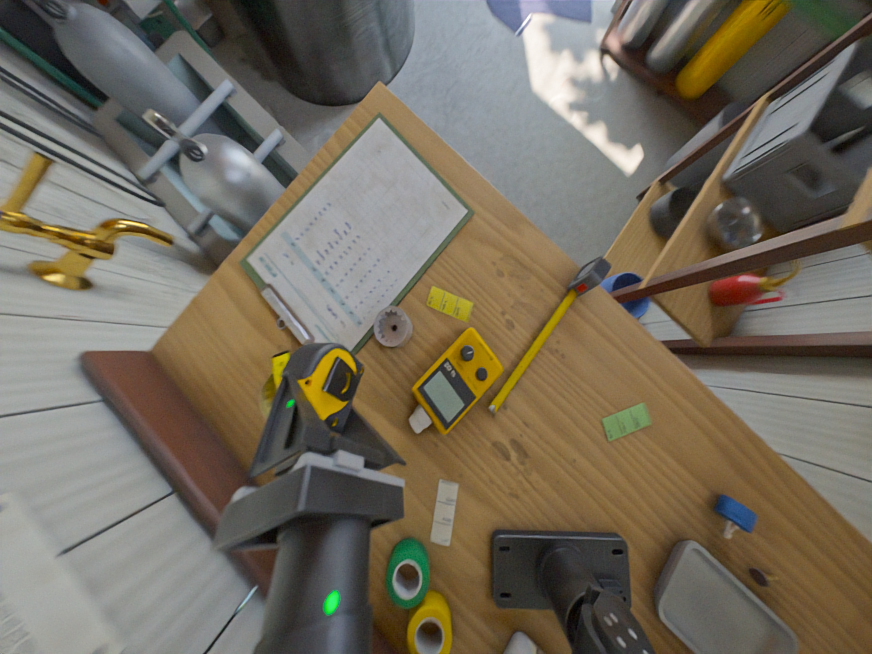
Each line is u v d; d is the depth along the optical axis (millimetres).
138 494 224
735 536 293
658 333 926
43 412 216
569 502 297
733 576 272
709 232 701
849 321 494
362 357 317
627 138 1300
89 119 794
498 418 308
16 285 273
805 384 493
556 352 317
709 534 293
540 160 1285
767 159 632
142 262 468
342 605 109
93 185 533
